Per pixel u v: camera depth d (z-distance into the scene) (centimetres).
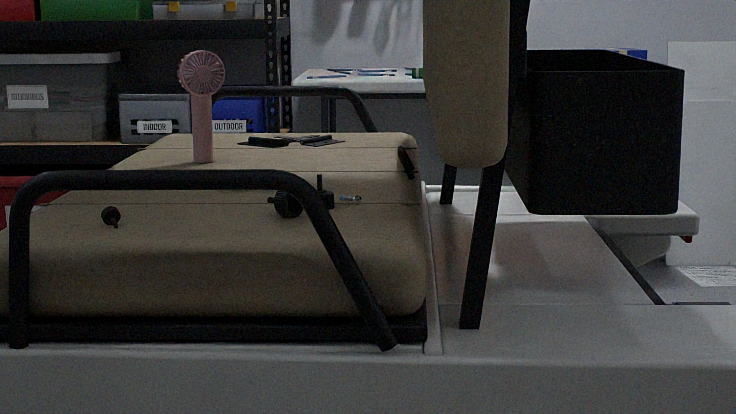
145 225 136.0
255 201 151.4
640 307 145.4
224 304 125.1
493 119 121.7
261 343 126.1
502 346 129.8
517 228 196.5
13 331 123.5
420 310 130.6
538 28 392.8
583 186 145.7
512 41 129.2
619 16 390.9
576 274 163.7
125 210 145.8
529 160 146.6
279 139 208.5
